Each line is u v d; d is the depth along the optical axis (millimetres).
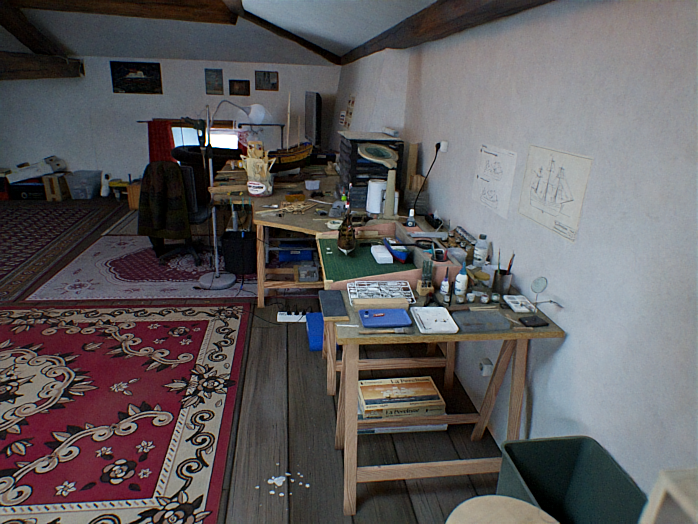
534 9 1776
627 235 1302
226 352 2756
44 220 5175
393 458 2017
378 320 1588
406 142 3700
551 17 1663
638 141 1256
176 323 3065
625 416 1310
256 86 6345
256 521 1692
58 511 1679
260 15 4949
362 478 1720
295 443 2080
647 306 1229
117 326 2993
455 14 2043
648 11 1211
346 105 5354
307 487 1850
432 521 1722
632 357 1284
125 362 2610
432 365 2473
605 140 1389
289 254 4232
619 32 1321
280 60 6185
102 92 6138
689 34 1086
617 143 1338
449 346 2468
